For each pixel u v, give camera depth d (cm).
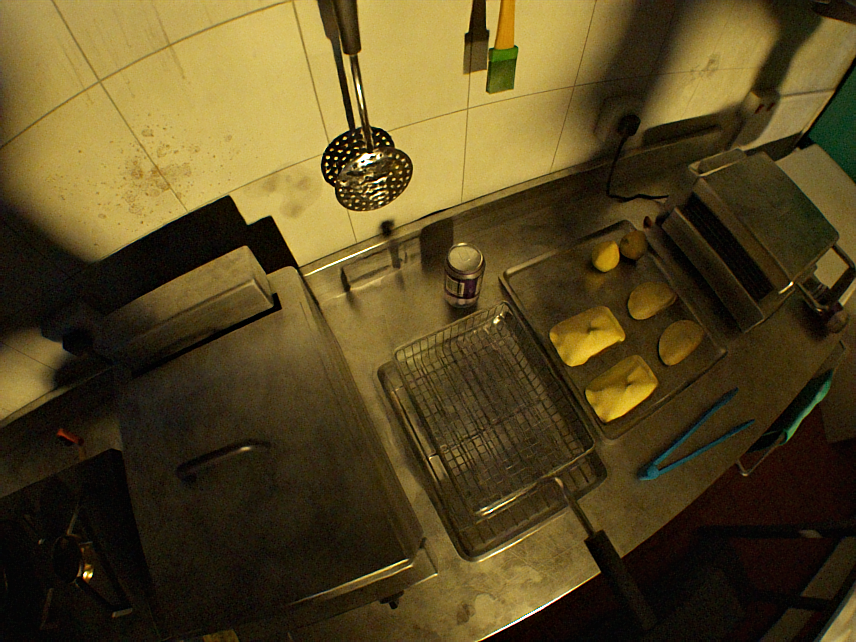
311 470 33.0
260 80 33.4
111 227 37.4
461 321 54.3
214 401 36.0
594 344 62.5
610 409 57.9
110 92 25.7
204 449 33.8
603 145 69.4
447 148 54.1
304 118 39.9
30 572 38.5
